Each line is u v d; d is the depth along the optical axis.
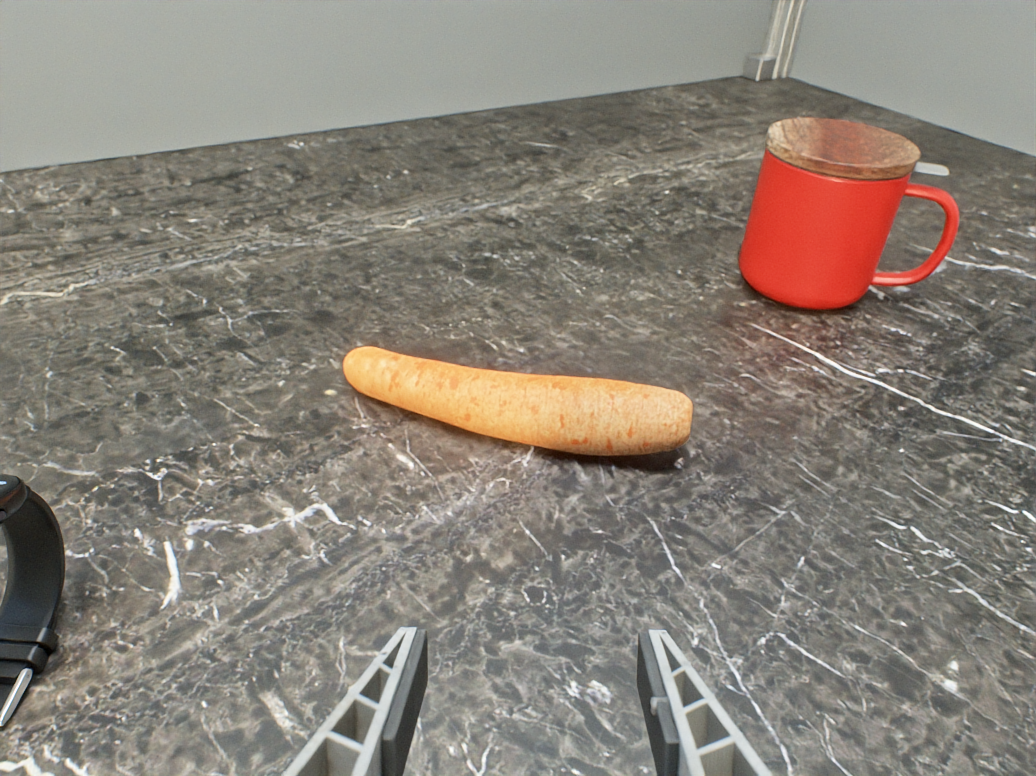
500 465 0.367
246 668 0.273
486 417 0.365
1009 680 0.288
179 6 0.620
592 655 0.285
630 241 0.578
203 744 0.250
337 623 0.290
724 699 0.274
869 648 0.295
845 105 0.918
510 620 0.296
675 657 0.130
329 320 0.464
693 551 0.330
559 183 0.665
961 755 0.263
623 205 0.634
